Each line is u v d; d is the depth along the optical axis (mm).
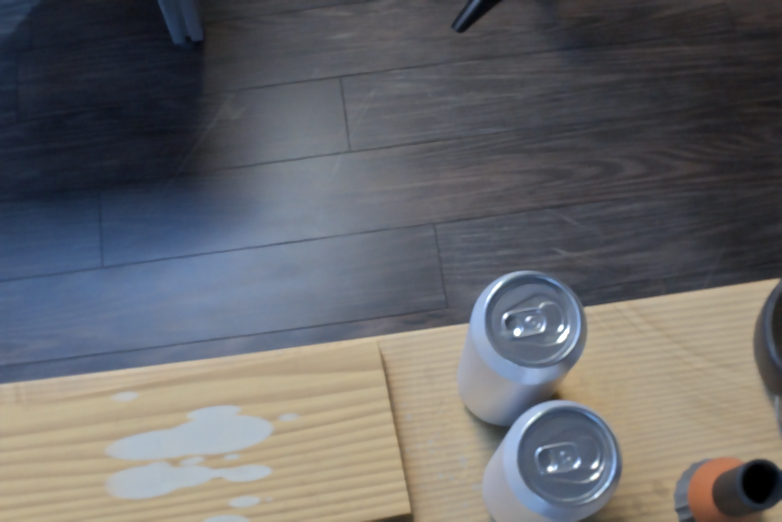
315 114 1613
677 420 695
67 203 1570
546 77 1629
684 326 718
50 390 710
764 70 1629
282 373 693
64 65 1653
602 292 1509
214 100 1625
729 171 1570
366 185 1571
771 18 1663
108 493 668
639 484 681
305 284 1520
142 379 711
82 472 672
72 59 1656
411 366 712
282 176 1579
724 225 1540
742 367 707
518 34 1656
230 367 695
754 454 686
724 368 707
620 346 714
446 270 1524
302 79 1634
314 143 1596
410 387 707
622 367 708
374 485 667
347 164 1584
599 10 1670
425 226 1548
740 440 690
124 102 1627
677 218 1545
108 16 1682
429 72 1635
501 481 564
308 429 680
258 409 685
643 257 1526
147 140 1604
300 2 1683
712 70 1630
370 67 1639
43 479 671
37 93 1636
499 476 569
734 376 705
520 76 1630
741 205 1551
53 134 1611
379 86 1628
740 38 1650
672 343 714
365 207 1559
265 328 1499
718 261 1521
